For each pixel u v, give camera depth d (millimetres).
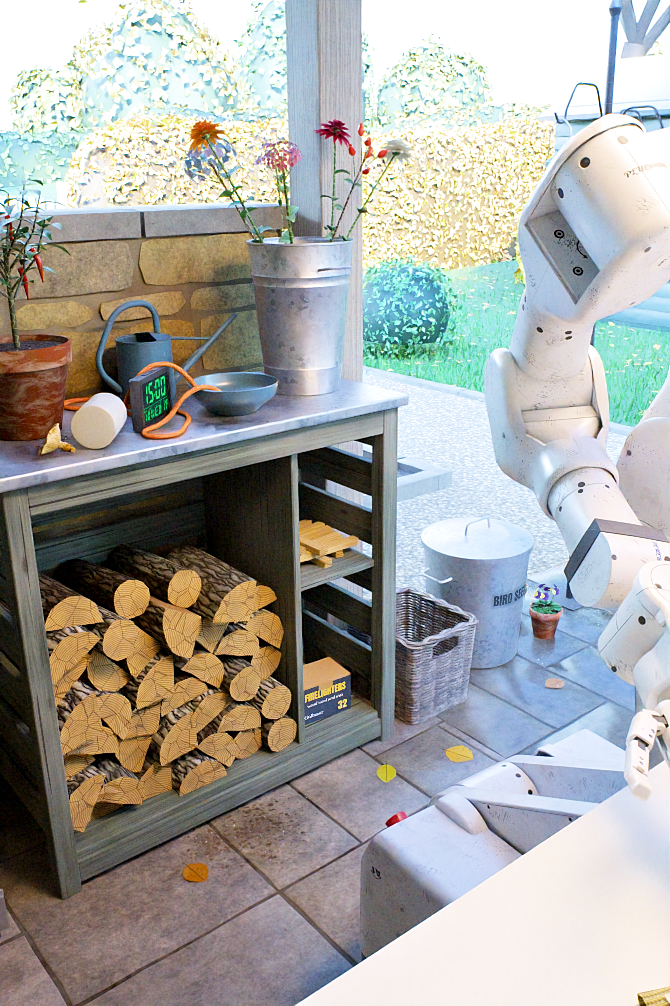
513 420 1033
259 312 1997
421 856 1387
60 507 1591
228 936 1722
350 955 1678
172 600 1924
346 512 2255
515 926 694
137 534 2167
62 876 1793
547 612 2777
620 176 821
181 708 1965
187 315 2148
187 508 2238
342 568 2118
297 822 2030
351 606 2328
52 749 1704
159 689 1902
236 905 1797
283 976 1633
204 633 1965
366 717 2269
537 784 1569
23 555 1568
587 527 913
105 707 1829
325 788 2143
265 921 1757
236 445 1794
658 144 844
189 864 1904
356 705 2316
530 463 1023
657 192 811
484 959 665
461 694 2479
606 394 1051
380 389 2076
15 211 1952
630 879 739
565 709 2448
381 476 2078
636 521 925
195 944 1704
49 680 1662
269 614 2059
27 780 1818
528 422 1037
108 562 2117
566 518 947
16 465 1555
